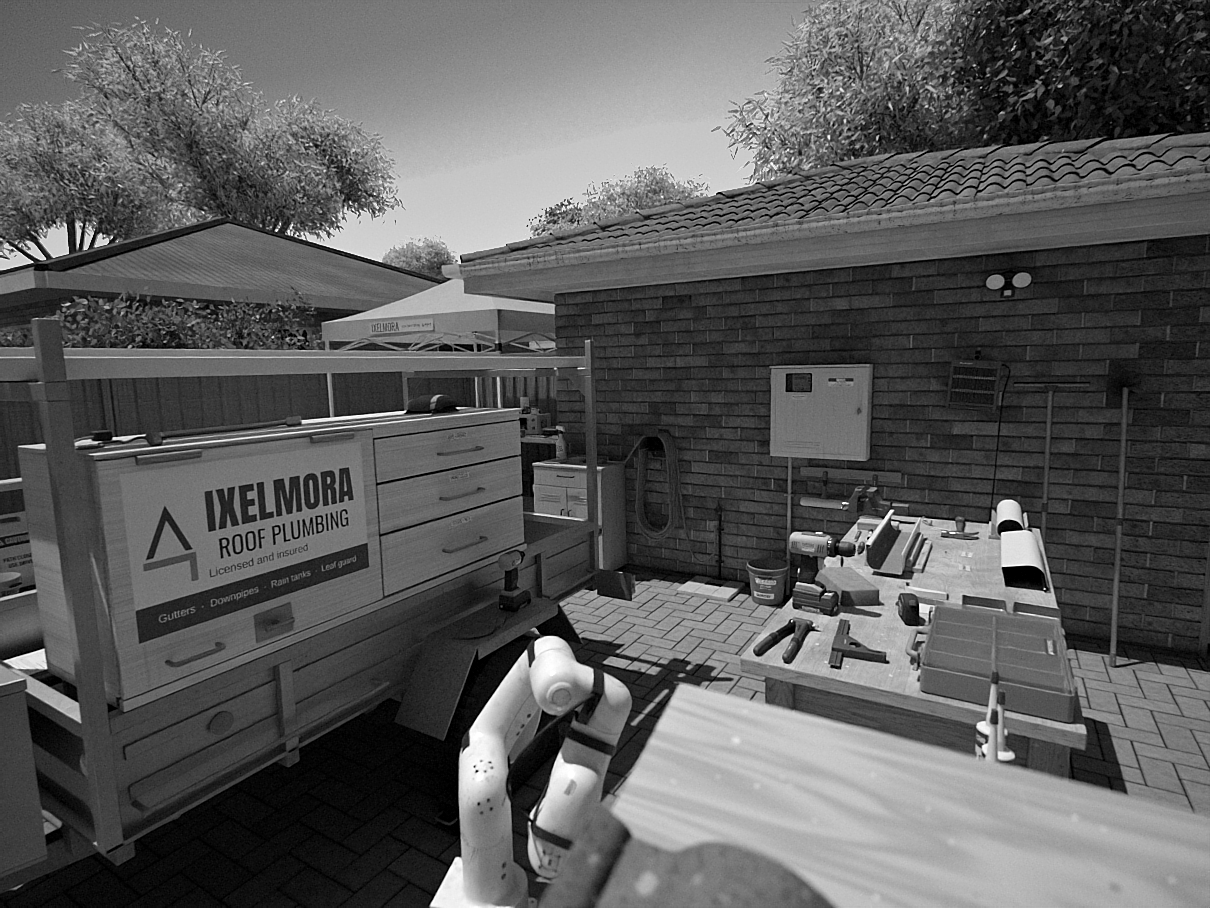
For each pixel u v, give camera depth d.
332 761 2.735
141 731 1.568
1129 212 3.018
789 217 3.804
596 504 3.271
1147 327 3.419
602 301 5.090
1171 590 3.498
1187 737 2.774
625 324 5.001
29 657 2.256
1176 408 3.406
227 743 1.742
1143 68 12.515
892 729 1.536
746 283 4.482
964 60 13.667
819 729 0.465
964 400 3.777
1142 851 0.356
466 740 1.111
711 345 4.664
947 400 3.819
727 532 4.773
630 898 0.351
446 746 2.263
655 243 4.135
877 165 5.498
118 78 23.821
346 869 2.140
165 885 2.091
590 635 3.954
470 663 2.186
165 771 1.612
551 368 3.288
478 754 1.060
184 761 1.650
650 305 4.873
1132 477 3.525
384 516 2.130
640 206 48.091
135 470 1.505
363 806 2.448
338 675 2.041
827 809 0.412
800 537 1.926
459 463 2.417
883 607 1.949
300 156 28.975
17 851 1.517
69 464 1.397
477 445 2.497
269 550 1.794
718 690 3.257
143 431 5.996
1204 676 3.293
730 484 4.717
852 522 4.315
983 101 14.285
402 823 2.358
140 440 1.726
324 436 1.908
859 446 4.090
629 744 2.809
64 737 1.608
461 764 1.067
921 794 0.409
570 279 4.618
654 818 0.430
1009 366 3.755
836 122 18.436
